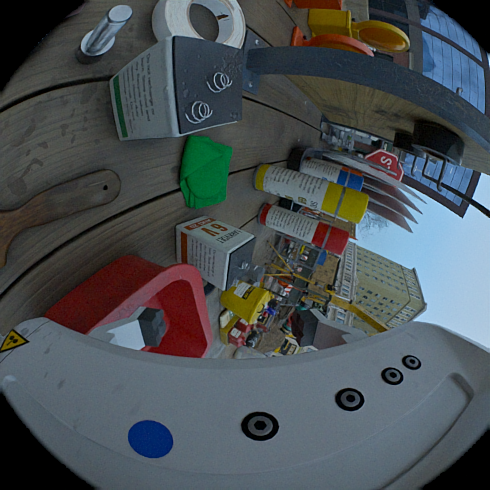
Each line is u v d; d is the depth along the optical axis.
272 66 0.174
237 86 0.095
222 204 0.318
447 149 0.160
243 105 0.242
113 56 0.054
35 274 0.069
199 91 0.074
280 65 0.168
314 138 0.723
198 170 0.218
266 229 0.598
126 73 0.059
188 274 0.158
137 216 0.172
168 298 0.219
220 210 0.320
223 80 0.080
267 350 11.791
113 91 0.074
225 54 0.069
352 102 0.289
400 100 0.162
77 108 0.061
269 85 0.268
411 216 0.890
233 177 0.314
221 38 0.117
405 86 0.108
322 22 0.201
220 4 0.066
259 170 0.367
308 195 0.335
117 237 0.155
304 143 0.615
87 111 0.071
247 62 0.182
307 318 0.090
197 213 0.267
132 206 0.162
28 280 0.061
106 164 0.114
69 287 0.108
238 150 0.290
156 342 0.075
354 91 0.216
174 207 0.219
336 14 0.159
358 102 0.272
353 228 4.652
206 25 0.094
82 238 0.116
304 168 0.559
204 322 0.226
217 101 0.089
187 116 0.077
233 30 0.109
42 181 0.061
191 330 0.261
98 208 0.124
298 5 0.140
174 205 0.218
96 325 0.076
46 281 0.081
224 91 0.088
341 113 0.449
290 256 4.597
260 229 0.547
